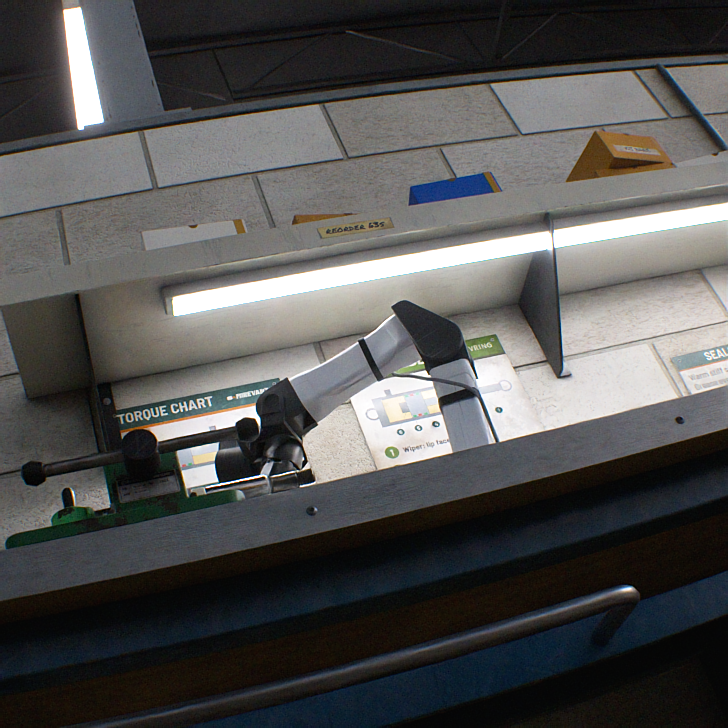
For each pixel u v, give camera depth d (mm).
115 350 1634
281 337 1743
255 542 777
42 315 1513
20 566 744
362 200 2020
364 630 1000
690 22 5414
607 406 1753
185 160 2054
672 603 816
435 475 827
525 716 1341
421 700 752
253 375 1734
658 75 2395
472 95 2264
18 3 4103
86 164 2027
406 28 4859
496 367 1779
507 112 2242
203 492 930
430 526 846
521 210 1639
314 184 2038
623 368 1808
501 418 1713
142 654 761
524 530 853
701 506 883
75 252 1876
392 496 812
